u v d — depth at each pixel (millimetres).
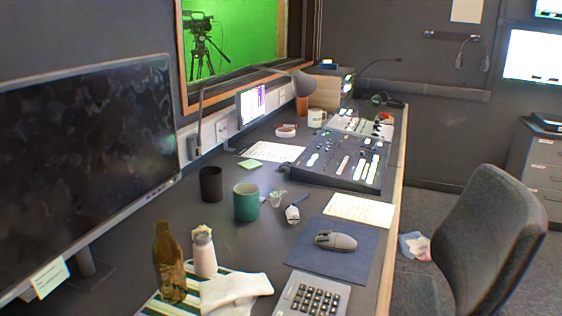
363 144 1526
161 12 1018
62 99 522
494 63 2257
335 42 2628
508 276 647
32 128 478
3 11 570
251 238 925
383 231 965
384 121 1918
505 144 2455
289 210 1000
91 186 610
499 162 2521
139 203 751
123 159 682
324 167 1249
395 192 1189
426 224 2314
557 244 2065
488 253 790
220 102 1469
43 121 495
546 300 1611
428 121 2606
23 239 485
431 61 2432
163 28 1042
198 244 737
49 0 661
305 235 939
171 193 1151
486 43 2249
